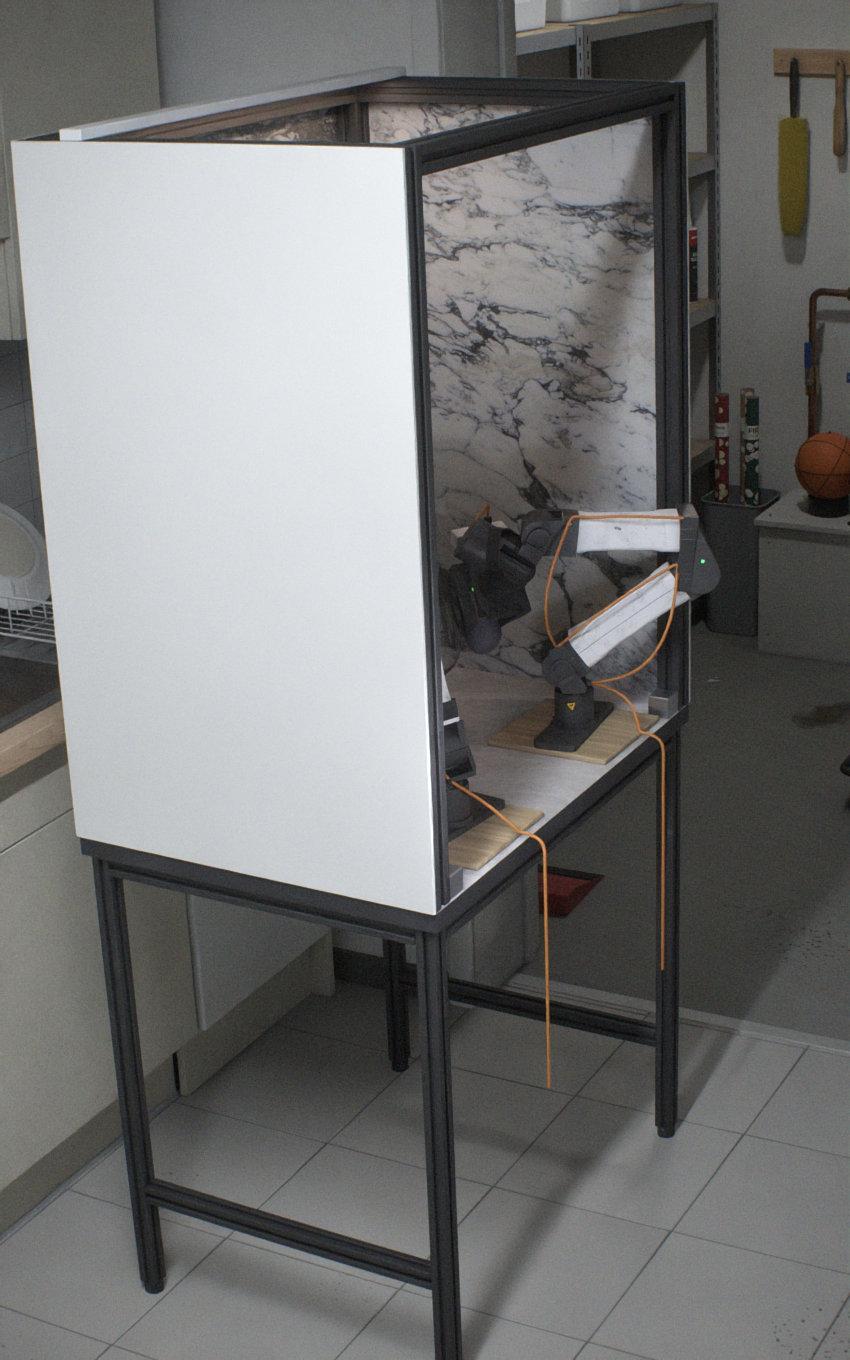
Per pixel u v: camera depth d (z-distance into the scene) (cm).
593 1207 373.0
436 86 347.6
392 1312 347.1
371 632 286.8
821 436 607.8
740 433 633.4
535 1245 363.2
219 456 289.6
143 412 293.4
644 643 366.8
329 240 270.7
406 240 265.6
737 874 493.3
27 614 393.5
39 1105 362.9
